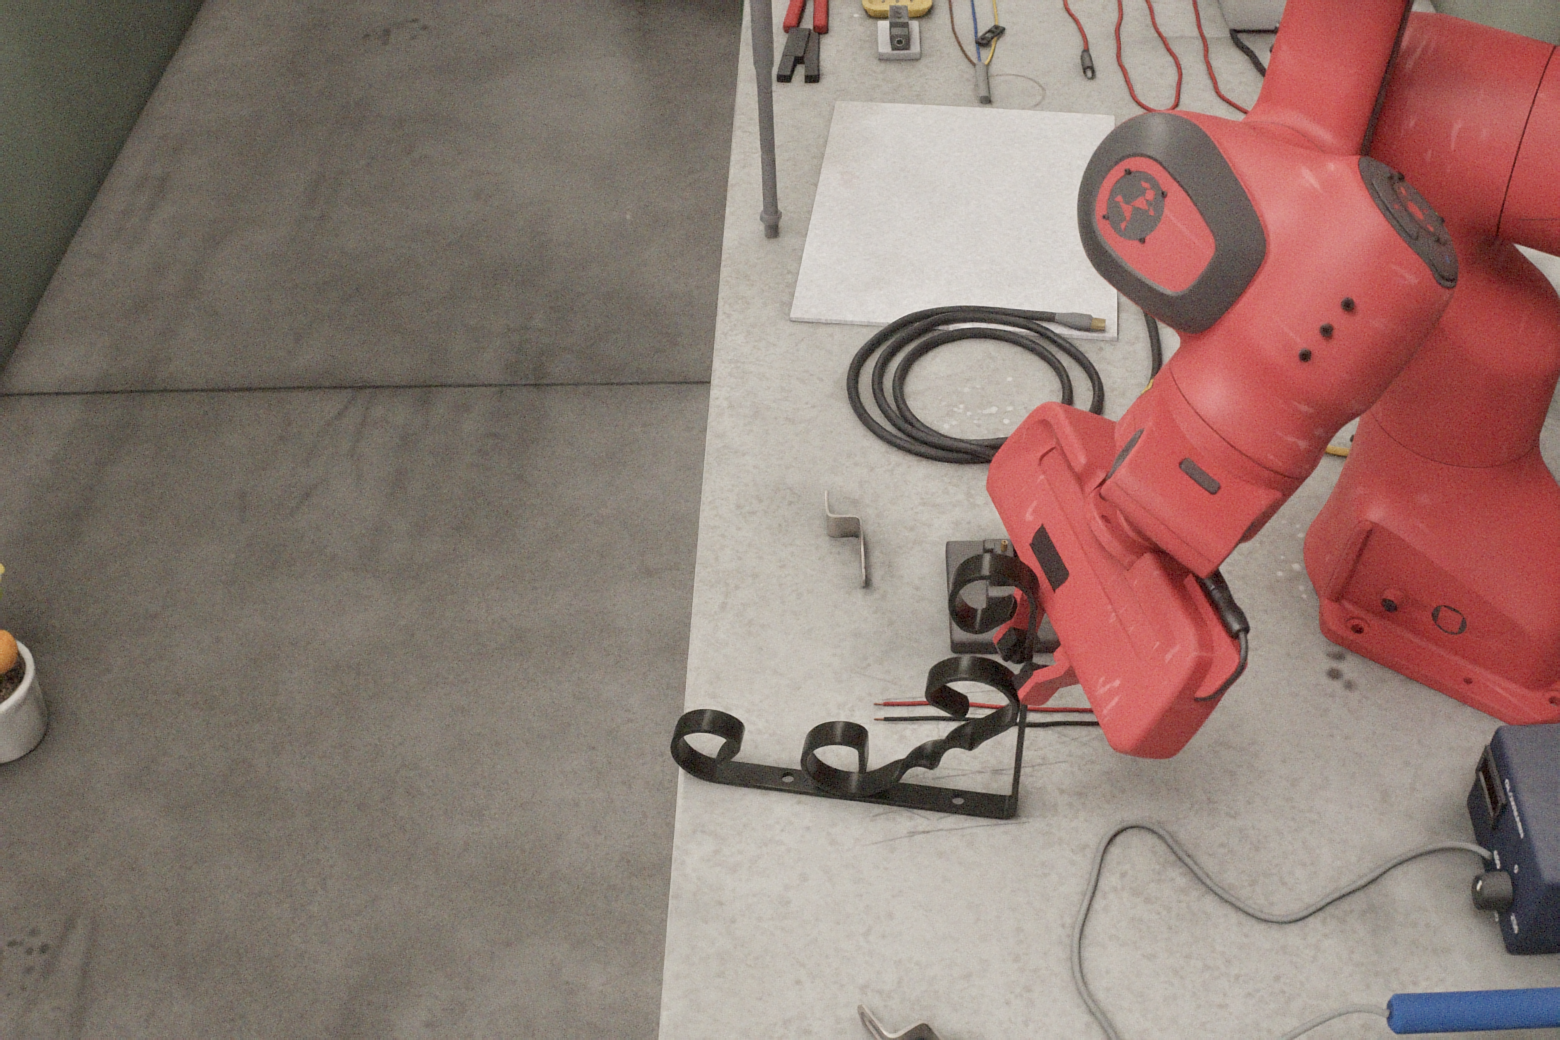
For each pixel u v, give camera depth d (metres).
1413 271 0.751
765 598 1.157
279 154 3.218
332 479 2.577
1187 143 0.799
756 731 1.078
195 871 2.086
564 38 3.483
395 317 2.849
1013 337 1.330
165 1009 1.949
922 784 1.046
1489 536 1.039
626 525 2.491
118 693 2.291
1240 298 0.791
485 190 3.102
